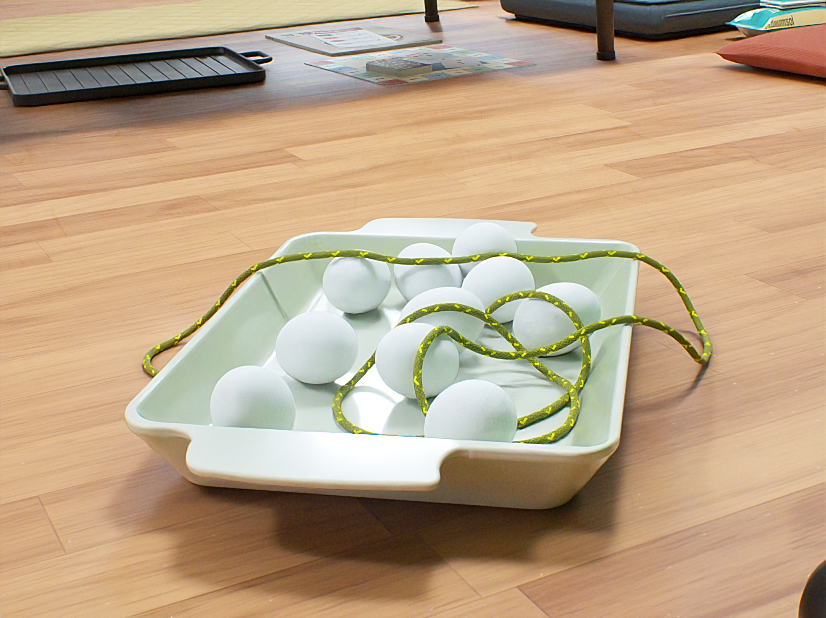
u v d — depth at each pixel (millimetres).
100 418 751
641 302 902
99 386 797
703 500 632
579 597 555
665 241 1034
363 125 1507
